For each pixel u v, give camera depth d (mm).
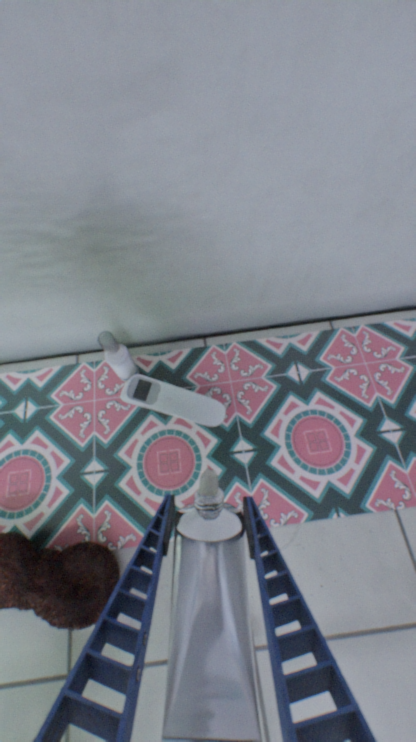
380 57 192
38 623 341
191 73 187
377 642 323
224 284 382
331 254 356
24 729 308
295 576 348
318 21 173
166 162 235
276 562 126
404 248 363
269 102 207
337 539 361
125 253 314
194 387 439
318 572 349
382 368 439
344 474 386
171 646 149
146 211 272
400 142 244
